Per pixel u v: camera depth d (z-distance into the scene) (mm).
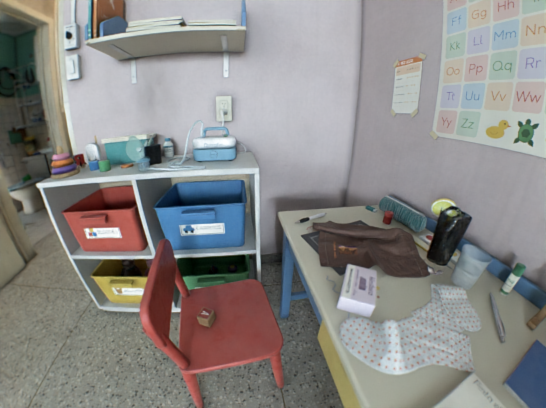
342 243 503
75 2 493
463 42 365
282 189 1069
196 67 758
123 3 565
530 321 204
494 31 277
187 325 509
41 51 1035
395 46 622
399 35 586
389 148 762
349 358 233
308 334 780
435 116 519
